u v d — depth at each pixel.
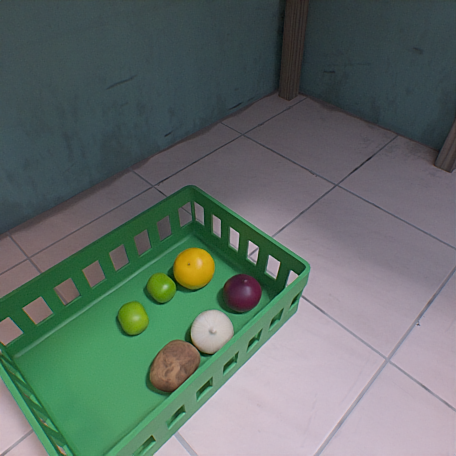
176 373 0.554
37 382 0.592
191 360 0.578
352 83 1.092
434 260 0.762
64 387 0.587
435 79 0.932
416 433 0.547
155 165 0.970
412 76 0.966
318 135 1.063
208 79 1.009
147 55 0.844
